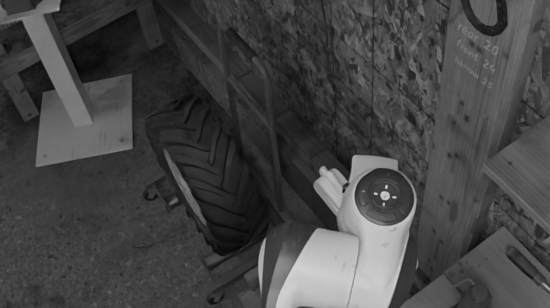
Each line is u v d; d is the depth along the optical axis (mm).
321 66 2235
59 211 2949
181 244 2774
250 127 2960
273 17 2373
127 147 3117
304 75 2410
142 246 2791
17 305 2671
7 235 2898
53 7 2514
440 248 2000
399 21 1655
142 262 2741
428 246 2074
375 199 720
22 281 2741
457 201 1751
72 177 3061
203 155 2226
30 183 3068
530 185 1163
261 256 765
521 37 1194
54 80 2963
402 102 1870
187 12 3211
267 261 748
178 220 2849
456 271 1612
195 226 2821
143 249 2779
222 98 3122
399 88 1843
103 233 2850
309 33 2178
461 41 1366
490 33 1245
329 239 755
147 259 2747
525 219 1600
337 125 2386
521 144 1221
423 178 2000
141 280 2689
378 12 1722
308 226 773
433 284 1599
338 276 732
